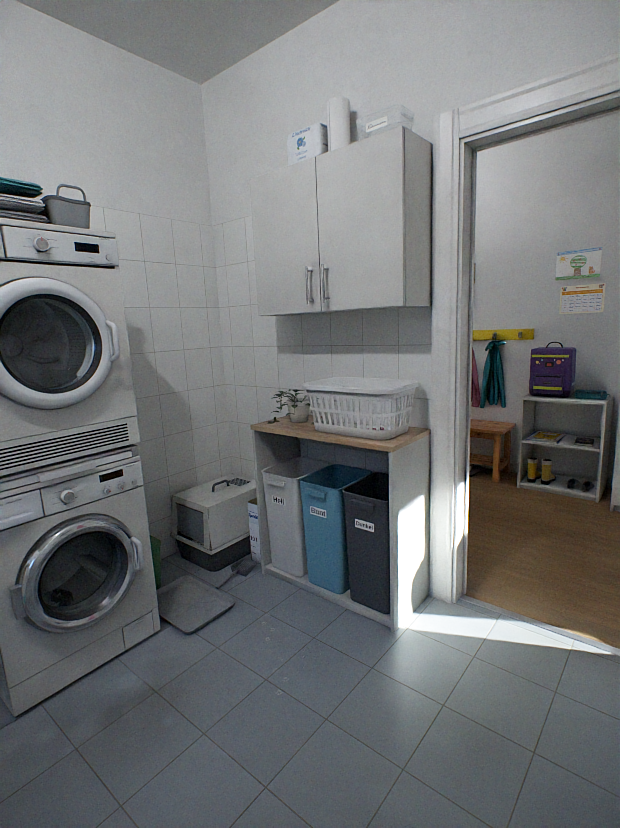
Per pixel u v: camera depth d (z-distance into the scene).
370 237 1.848
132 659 1.917
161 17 2.085
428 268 1.948
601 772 1.356
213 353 2.915
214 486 2.722
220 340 2.949
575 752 1.422
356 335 2.283
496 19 1.655
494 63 1.684
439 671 1.774
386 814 1.268
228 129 2.594
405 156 1.719
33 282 1.495
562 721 1.532
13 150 1.983
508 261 3.734
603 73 1.478
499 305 3.839
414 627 2.036
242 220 2.647
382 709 1.612
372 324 2.212
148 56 2.374
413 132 1.748
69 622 1.708
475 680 1.722
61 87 2.106
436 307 1.974
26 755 1.498
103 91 2.251
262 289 2.287
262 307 2.309
